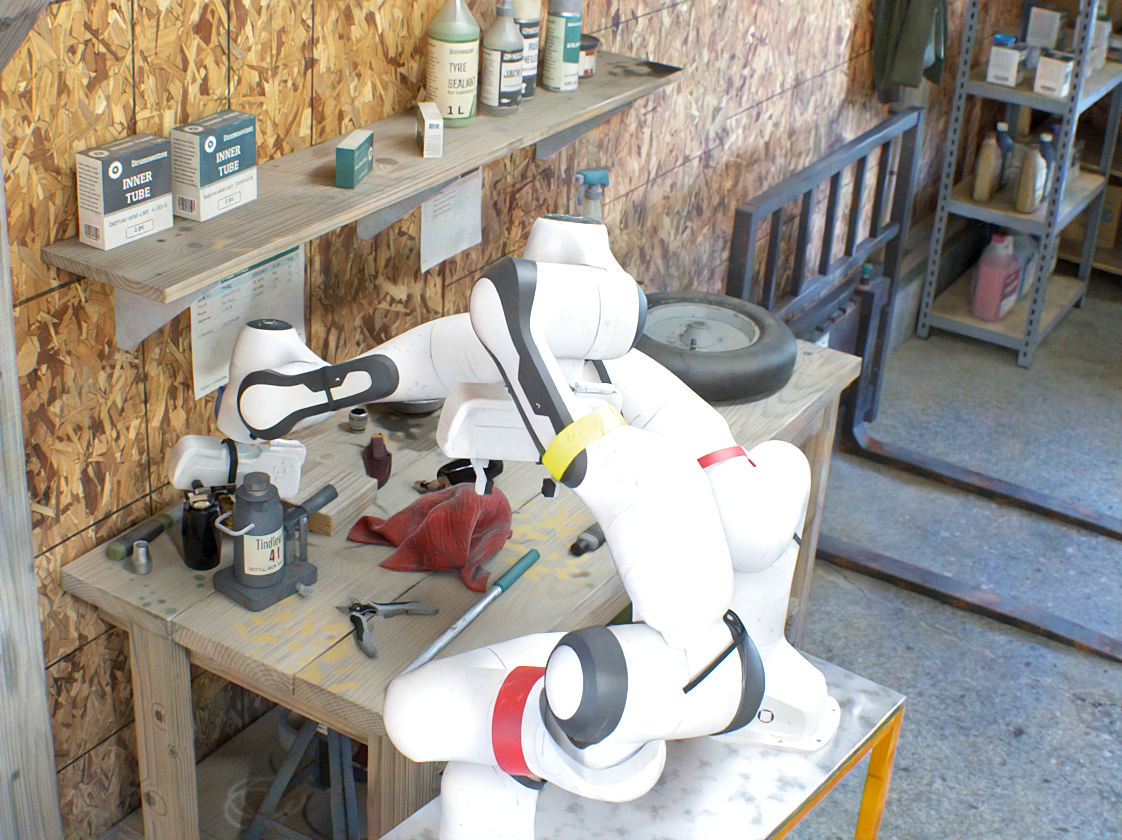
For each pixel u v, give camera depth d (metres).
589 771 1.594
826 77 4.692
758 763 2.325
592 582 2.564
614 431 1.605
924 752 3.659
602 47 3.533
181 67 2.453
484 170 3.269
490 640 2.409
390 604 2.448
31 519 2.448
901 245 4.854
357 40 2.802
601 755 1.603
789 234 4.780
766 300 4.099
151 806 2.648
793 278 4.243
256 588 2.449
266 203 2.512
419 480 2.786
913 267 5.644
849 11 4.706
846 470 4.821
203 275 2.259
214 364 2.713
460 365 2.309
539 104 3.058
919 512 4.626
